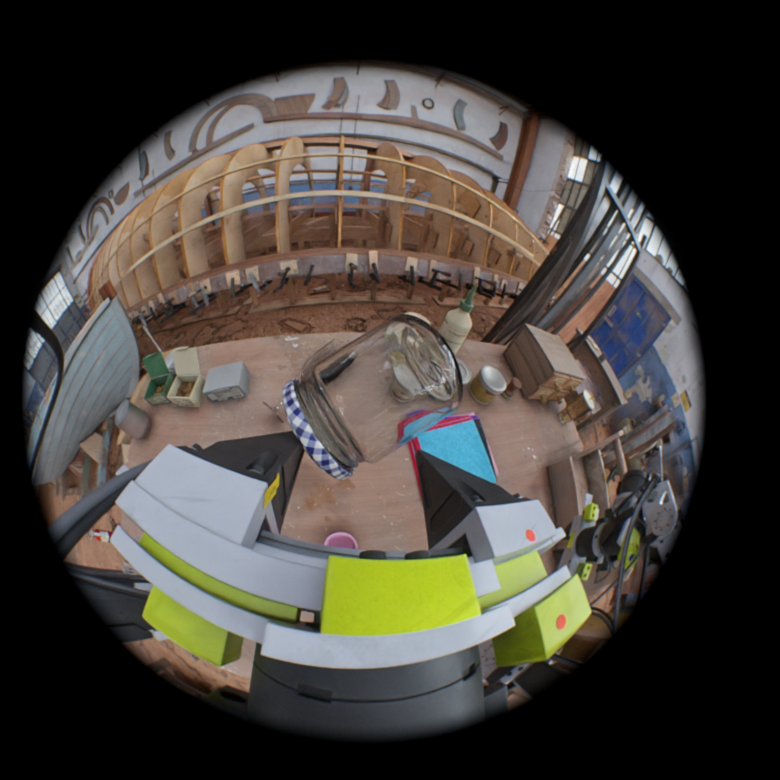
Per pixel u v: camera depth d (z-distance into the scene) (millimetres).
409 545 276
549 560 222
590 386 1786
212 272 937
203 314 1690
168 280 952
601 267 359
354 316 1752
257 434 358
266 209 1991
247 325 1637
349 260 1047
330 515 297
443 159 1672
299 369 446
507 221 1029
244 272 980
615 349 1194
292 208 966
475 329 1876
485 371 409
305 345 488
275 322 1656
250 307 1782
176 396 356
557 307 804
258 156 620
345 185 2447
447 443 356
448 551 52
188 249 791
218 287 1005
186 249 769
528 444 387
